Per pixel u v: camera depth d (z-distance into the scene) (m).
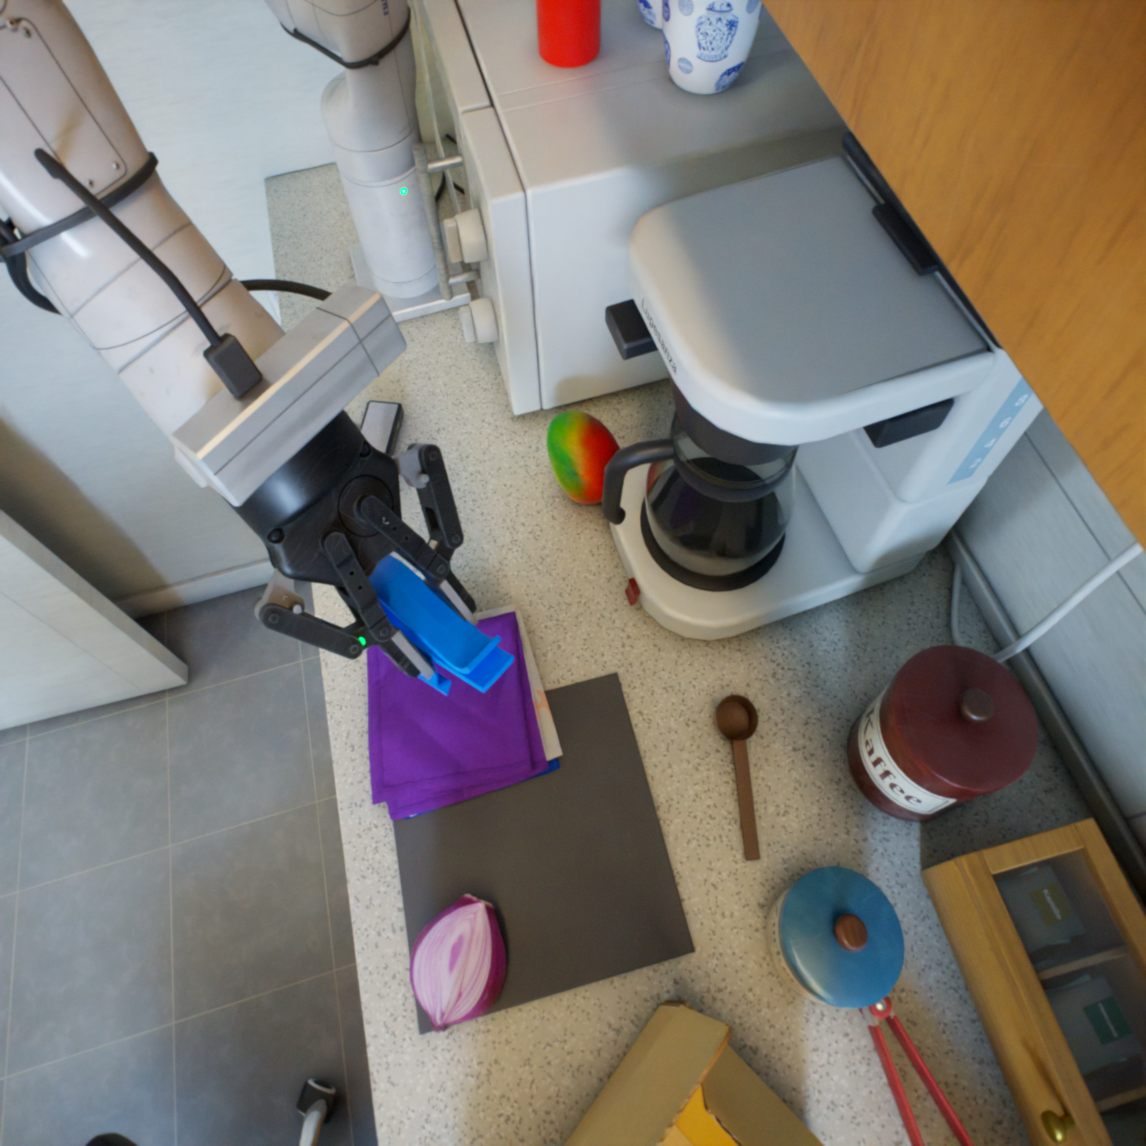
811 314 0.453
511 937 0.582
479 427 0.807
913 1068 0.539
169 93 0.895
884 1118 0.526
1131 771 0.572
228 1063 1.338
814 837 0.610
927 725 0.527
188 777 1.568
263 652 1.688
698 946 0.578
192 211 1.018
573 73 0.646
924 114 0.172
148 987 1.396
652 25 0.670
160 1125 1.300
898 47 0.175
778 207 0.496
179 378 0.331
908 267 0.468
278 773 1.566
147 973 1.407
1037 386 0.158
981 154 0.158
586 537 0.742
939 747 0.520
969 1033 0.547
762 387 0.429
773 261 0.474
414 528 0.753
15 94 0.275
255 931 1.433
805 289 0.462
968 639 0.682
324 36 0.641
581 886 0.596
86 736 1.615
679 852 0.609
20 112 0.278
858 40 0.189
